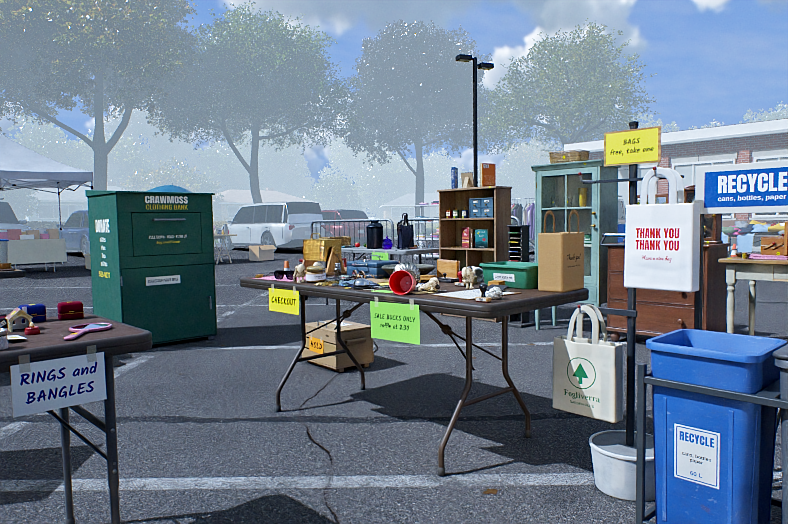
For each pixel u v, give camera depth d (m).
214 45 33.921
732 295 4.375
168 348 5.199
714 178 2.140
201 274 5.466
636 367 4.284
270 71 33.614
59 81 26.955
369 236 7.151
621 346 2.299
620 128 35.923
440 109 40.557
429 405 3.472
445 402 3.525
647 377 1.901
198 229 5.429
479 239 6.417
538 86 36.919
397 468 2.590
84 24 26.423
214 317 5.570
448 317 6.645
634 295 2.309
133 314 5.066
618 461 2.249
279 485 2.440
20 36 26.931
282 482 2.468
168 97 32.314
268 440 2.949
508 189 6.305
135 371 4.393
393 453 2.759
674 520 1.903
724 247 4.828
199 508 2.252
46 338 1.689
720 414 1.775
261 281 3.322
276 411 3.391
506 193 6.284
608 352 2.282
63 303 2.015
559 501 2.264
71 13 27.459
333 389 3.837
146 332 1.759
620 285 5.093
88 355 1.629
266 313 7.152
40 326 1.895
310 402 3.566
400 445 2.857
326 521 2.139
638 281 2.190
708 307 4.641
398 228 7.004
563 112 34.656
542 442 2.867
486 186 6.220
